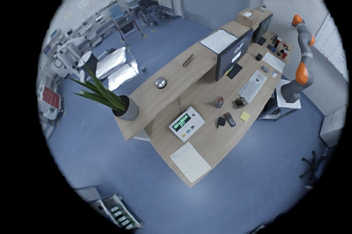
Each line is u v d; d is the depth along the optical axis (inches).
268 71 44.45
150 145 62.99
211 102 41.83
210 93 43.58
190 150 34.42
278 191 38.68
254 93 40.98
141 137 31.11
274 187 40.93
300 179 37.77
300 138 51.77
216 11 87.59
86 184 45.69
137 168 55.88
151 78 32.62
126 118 23.54
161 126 39.29
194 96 43.67
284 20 46.27
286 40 53.68
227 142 34.45
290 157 47.79
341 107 33.61
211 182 49.74
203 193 46.79
